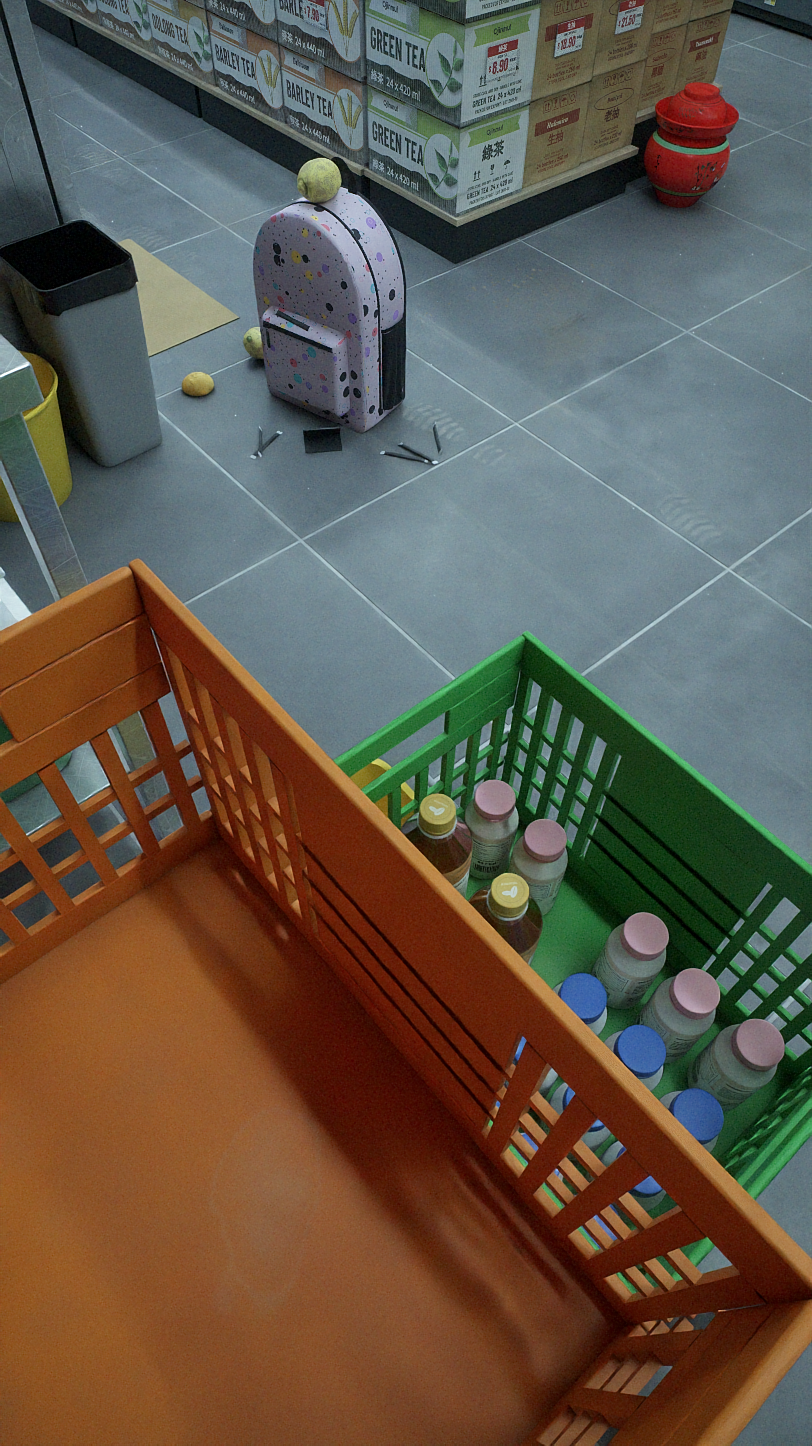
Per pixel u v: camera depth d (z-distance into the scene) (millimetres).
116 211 2678
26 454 821
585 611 1739
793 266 2510
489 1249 494
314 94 2555
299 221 1737
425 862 339
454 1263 490
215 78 2889
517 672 795
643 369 2210
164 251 2537
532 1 2107
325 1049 557
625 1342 434
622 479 1967
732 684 1637
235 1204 507
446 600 1754
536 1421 449
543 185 2506
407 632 1706
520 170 2430
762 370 2212
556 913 900
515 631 1709
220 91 2892
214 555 1824
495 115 2264
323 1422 449
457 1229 500
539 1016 317
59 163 1715
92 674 454
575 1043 303
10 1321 473
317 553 1830
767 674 1651
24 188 1696
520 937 714
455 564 1812
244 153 2912
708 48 2671
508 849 881
